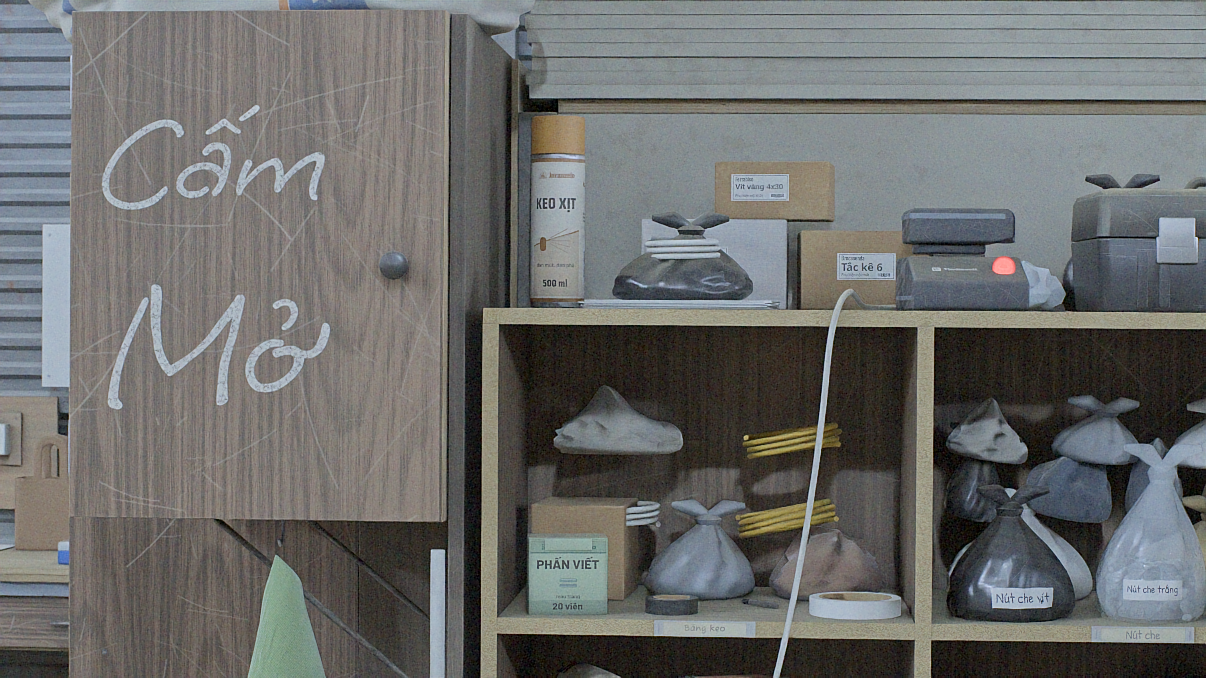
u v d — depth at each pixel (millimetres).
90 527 3301
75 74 2707
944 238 2779
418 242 2682
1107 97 3080
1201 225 2714
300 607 2725
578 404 3066
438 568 2688
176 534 3293
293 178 2691
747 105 3128
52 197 6964
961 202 3092
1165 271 2714
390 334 2685
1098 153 3079
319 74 2687
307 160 2689
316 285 2690
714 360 3054
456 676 2736
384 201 2684
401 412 2685
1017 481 3029
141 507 2706
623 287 2774
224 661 3290
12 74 6989
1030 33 3091
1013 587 2714
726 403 3053
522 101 3182
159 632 3296
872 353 3040
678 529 3059
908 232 2789
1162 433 3016
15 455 6886
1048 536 2906
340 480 2690
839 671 3047
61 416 6992
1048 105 3101
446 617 3260
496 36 6893
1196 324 2676
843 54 3107
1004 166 3088
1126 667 3022
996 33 3094
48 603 6319
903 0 3099
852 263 2923
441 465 2699
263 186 2693
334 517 2691
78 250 2708
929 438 2694
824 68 3114
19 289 6982
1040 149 3084
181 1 2848
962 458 3034
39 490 6716
